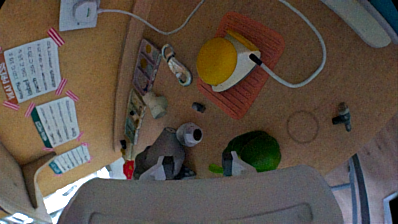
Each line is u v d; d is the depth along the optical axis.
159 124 0.465
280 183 0.097
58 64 0.271
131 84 0.510
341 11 0.107
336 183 0.849
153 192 0.101
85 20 0.215
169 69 0.367
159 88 0.413
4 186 0.146
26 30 0.151
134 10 0.317
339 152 0.180
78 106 0.411
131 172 0.622
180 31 0.310
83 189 0.096
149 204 0.091
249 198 0.090
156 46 0.362
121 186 0.106
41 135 0.339
